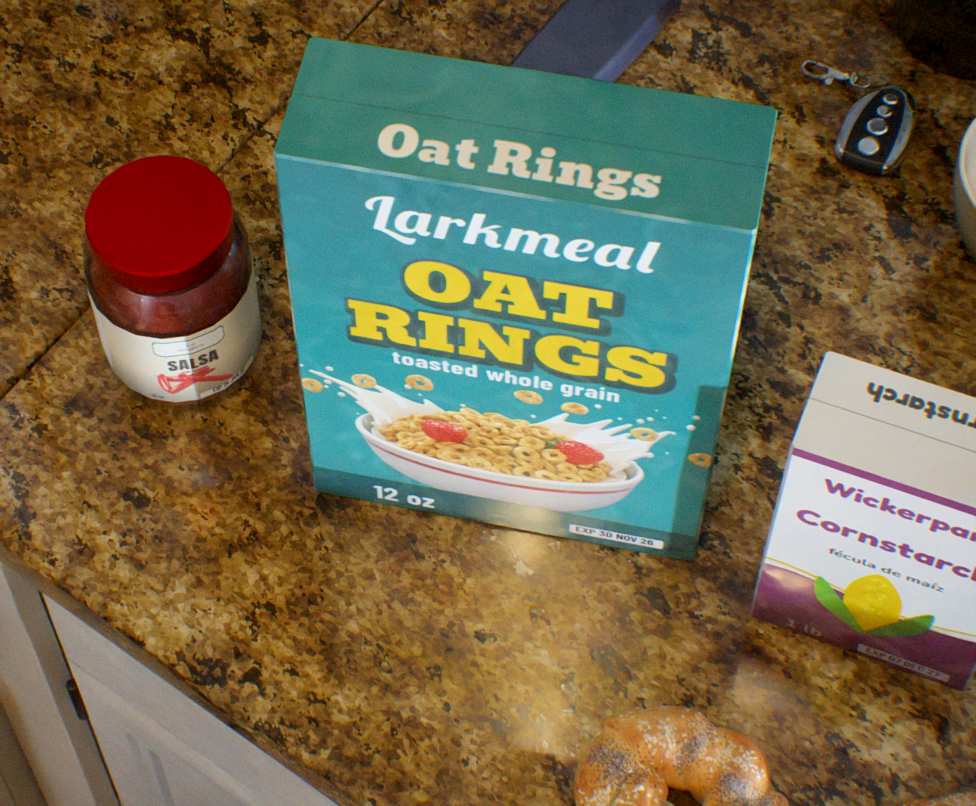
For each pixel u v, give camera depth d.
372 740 1.046
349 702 1.057
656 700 1.050
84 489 1.124
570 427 1.002
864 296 1.162
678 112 0.880
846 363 0.950
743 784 0.998
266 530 1.107
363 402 1.027
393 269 0.927
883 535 0.956
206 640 1.077
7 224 1.212
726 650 1.062
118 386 1.155
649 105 0.882
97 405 1.149
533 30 1.265
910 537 0.949
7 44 1.279
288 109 0.890
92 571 1.100
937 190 1.195
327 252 0.928
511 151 0.874
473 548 1.096
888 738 1.035
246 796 1.288
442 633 1.073
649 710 1.028
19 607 1.306
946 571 0.959
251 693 1.062
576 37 1.232
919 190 1.195
